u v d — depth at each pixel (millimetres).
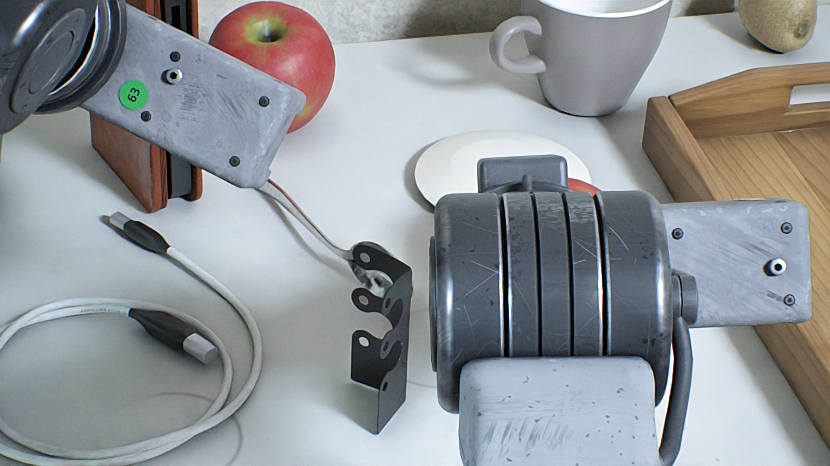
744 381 858
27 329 866
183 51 733
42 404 823
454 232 559
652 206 568
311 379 845
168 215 946
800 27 1088
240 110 732
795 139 1016
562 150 997
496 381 540
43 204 949
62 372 842
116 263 911
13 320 871
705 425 832
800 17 1084
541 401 532
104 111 736
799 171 990
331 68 992
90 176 972
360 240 936
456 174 966
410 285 797
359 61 1082
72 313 872
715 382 857
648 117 1002
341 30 1113
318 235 918
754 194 970
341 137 1014
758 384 857
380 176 984
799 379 844
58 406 823
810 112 1019
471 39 1109
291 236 936
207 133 733
